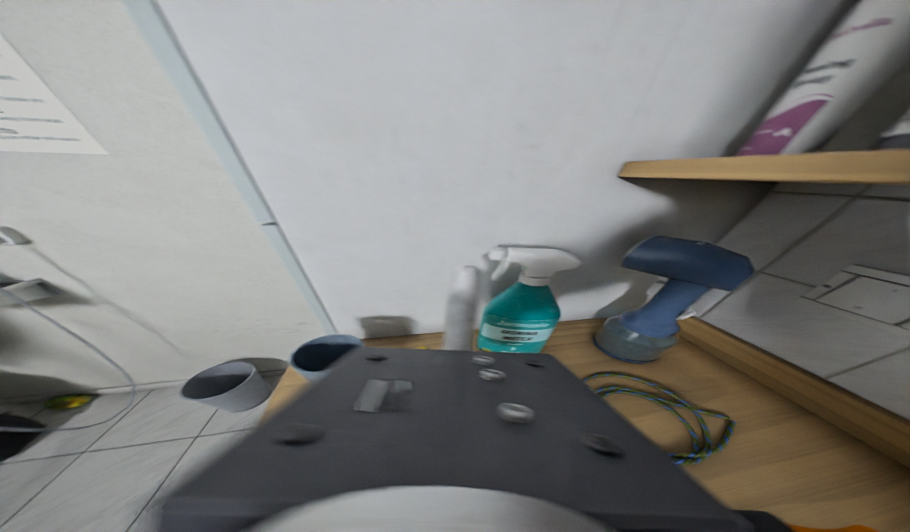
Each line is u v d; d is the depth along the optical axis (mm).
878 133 249
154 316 779
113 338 818
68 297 681
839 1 192
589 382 339
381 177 232
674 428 280
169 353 918
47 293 650
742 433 276
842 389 285
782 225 317
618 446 53
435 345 403
